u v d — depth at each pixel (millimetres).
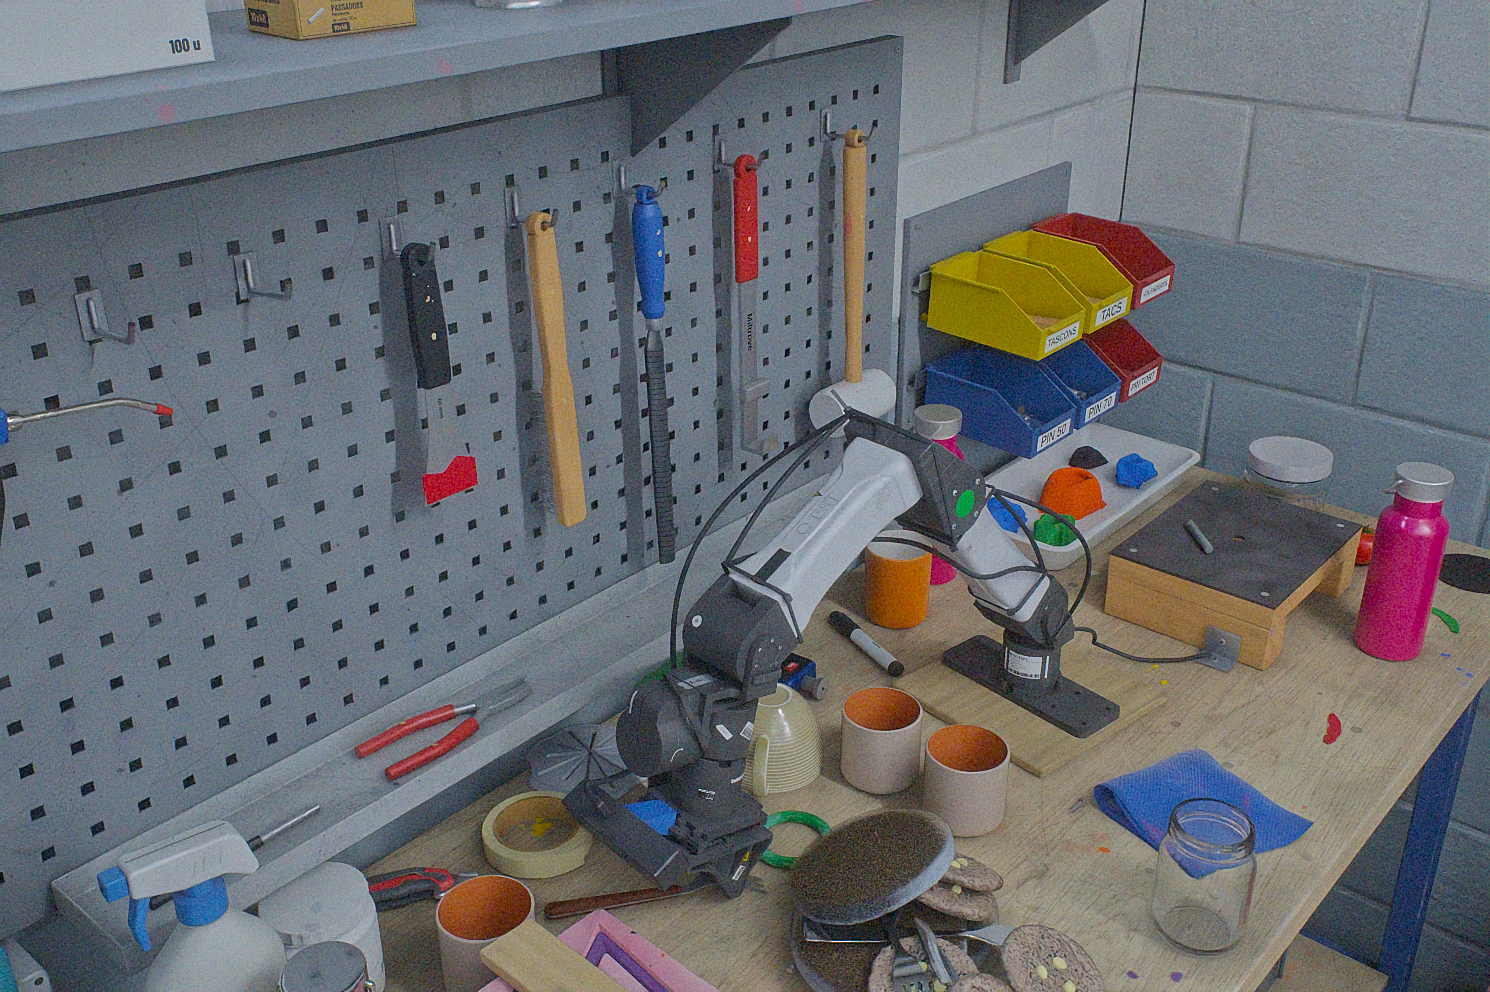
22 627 1038
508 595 1401
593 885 1334
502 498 1358
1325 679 1632
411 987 1223
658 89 1311
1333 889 2365
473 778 1471
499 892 1235
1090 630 1605
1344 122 1953
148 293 1037
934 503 1281
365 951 1173
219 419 1109
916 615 1728
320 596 1229
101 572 1071
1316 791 1453
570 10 1041
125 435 1055
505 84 1253
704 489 1587
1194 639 1691
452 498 1311
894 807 1311
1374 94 1917
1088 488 1982
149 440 1070
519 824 1412
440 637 1349
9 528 1010
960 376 1916
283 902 1167
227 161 1079
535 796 1413
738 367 1572
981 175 1878
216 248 1067
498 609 1396
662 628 1481
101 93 764
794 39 1524
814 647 1698
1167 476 2017
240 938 1017
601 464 1449
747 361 1518
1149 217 2180
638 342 1440
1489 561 1869
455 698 1370
